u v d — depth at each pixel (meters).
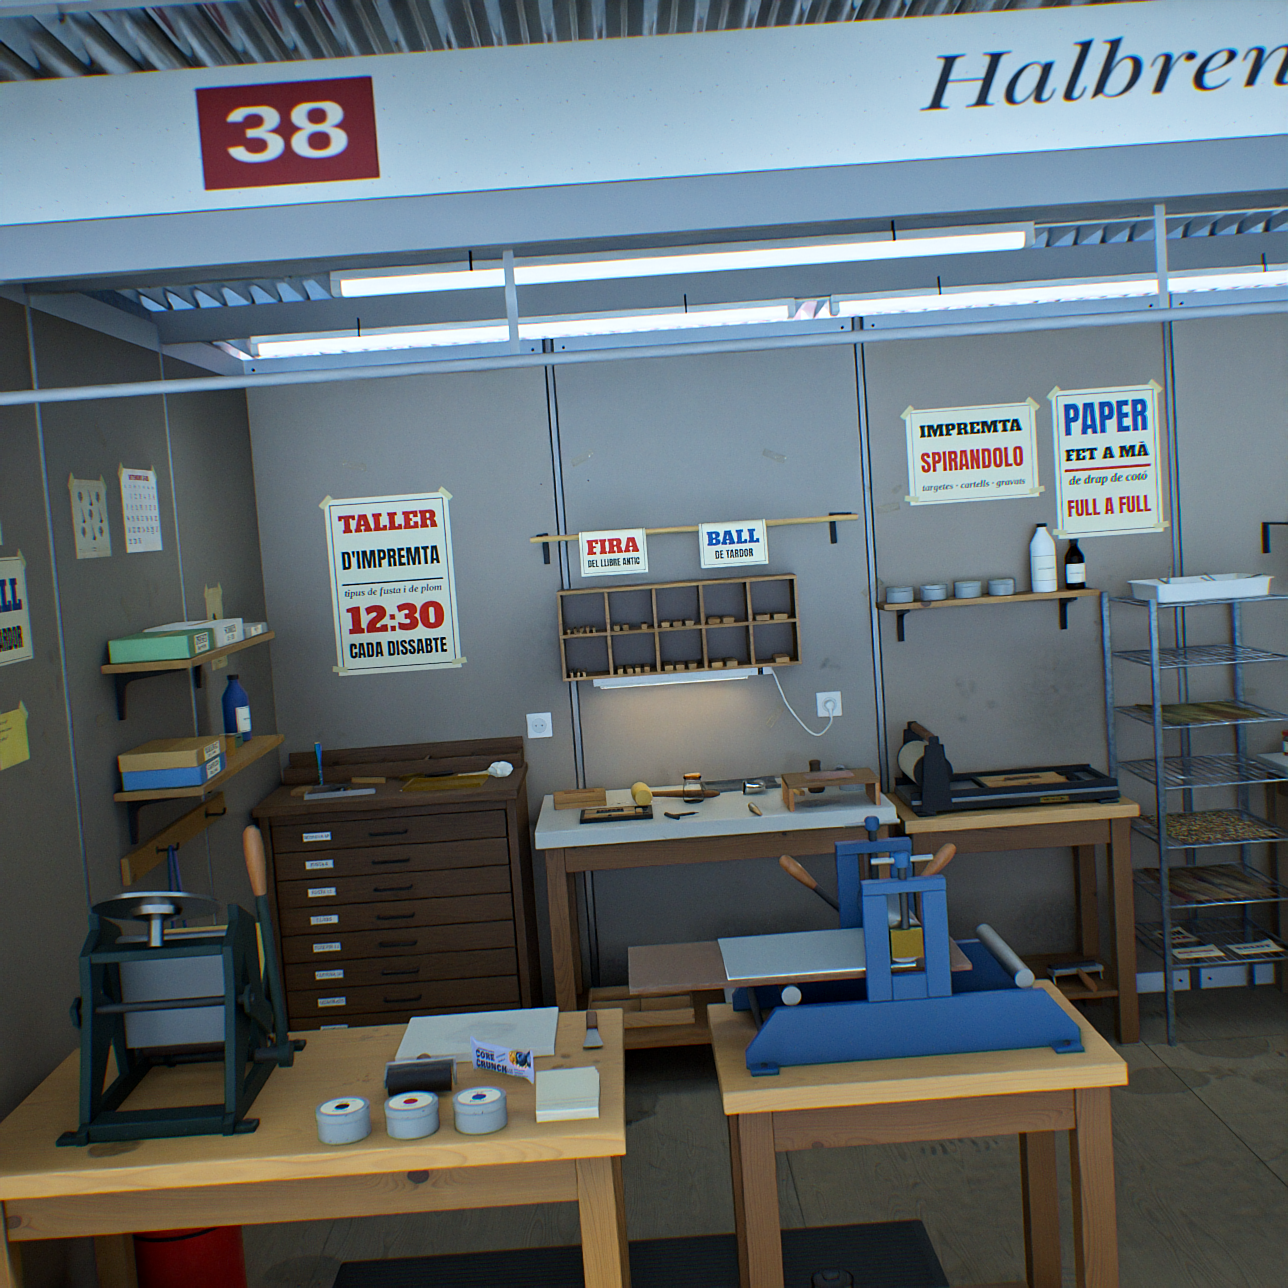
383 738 5.480
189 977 2.934
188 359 4.658
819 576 5.450
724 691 5.479
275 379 2.462
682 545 5.436
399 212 2.394
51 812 3.316
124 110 2.377
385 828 4.962
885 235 3.379
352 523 5.415
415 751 5.450
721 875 5.533
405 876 4.975
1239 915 5.534
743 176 2.395
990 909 5.554
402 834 4.964
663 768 5.499
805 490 5.425
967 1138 4.444
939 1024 2.842
